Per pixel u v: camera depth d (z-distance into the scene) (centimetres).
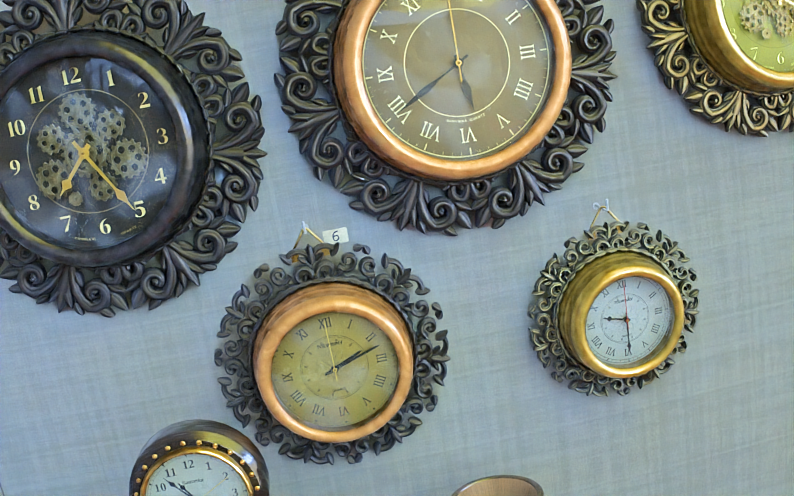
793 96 100.1
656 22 95.0
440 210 99.9
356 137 97.3
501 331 106.2
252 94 99.5
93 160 94.1
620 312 100.3
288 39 94.7
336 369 100.0
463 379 107.5
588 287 97.8
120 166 95.0
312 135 98.1
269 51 98.4
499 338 106.4
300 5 93.8
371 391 101.7
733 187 102.6
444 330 103.6
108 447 108.9
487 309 105.6
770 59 94.6
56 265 101.7
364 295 99.1
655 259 100.6
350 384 101.4
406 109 93.7
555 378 104.8
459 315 105.7
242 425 106.0
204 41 94.4
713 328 106.7
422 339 103.7
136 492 92.0
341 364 100.1
